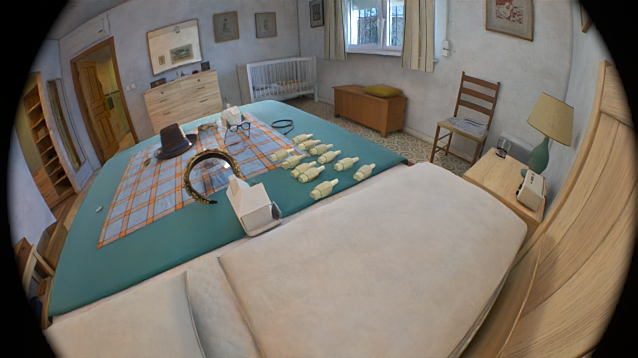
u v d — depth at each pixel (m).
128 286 0.340
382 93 2.125
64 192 1.620
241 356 0.273
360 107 2.491
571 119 0.389
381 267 0.279
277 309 0.256
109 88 2.790
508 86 1.225
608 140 0.118
